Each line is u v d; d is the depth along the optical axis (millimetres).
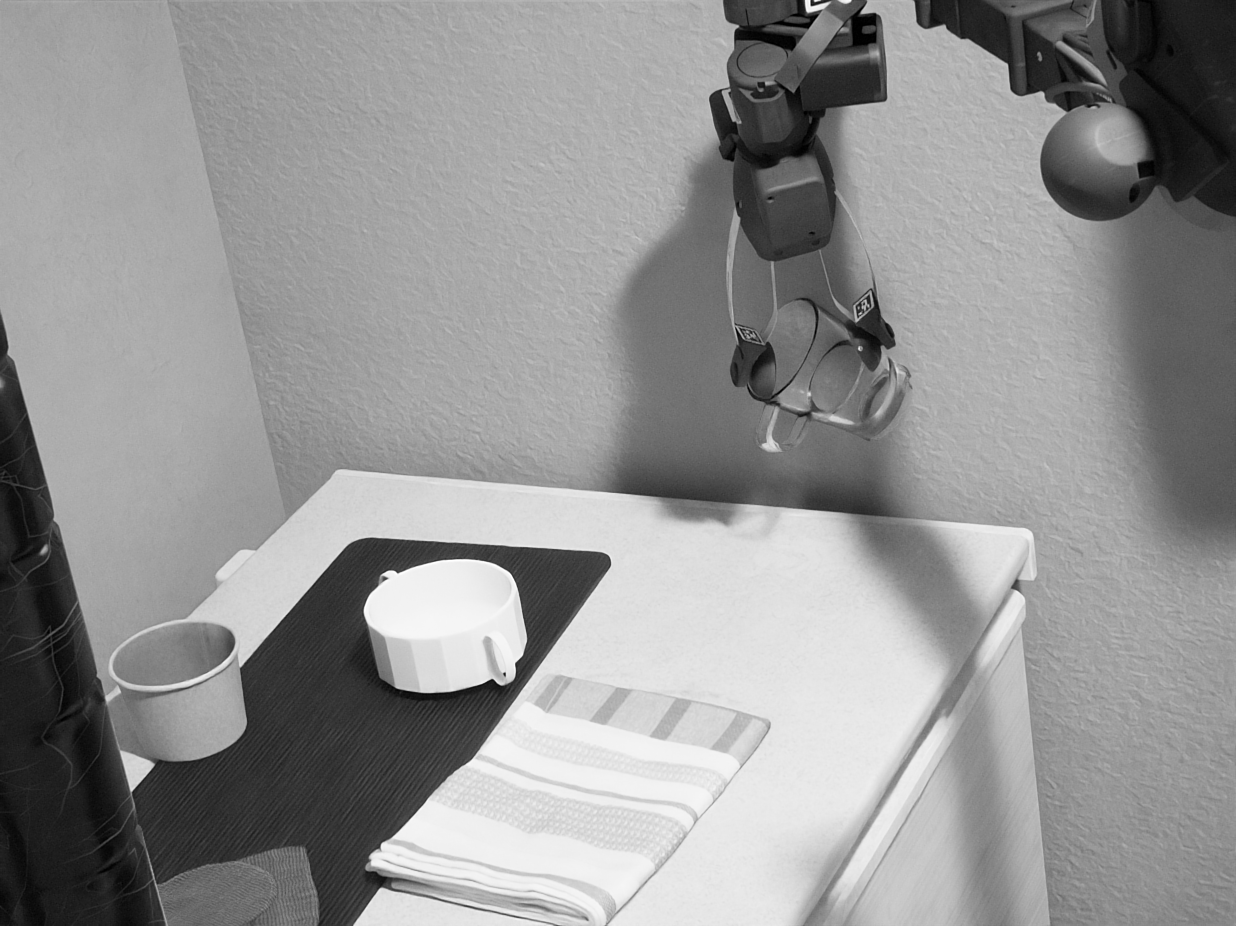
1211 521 2070
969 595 2034
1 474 383
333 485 2328
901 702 1926
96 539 2202
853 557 2105
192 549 2319
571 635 2066
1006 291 2048
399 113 2191
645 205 2139
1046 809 2256
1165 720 2169
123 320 2211
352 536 2247
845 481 2185
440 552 2194
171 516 2289
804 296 2120
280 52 2209
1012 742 2136
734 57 1817
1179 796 2198
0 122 2060
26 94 2084
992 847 2113
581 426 2263
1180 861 2227
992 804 2105
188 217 2278
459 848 1821
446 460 2337
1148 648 2144
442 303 2261
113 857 413
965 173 2016
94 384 2185
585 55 2098
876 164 2042
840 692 1948
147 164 2223
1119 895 2267
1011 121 1982
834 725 1914
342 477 2339
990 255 2039
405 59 2165
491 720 1973
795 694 1954
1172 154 1197
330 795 1921
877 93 1792
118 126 2186
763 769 1881
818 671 1975
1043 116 1970
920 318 2088
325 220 2270
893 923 1934
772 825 1824
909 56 1990
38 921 412
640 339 2200
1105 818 2237
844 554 2111
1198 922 2248
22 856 406
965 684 2029
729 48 2046
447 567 2070
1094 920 2290
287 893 1823
